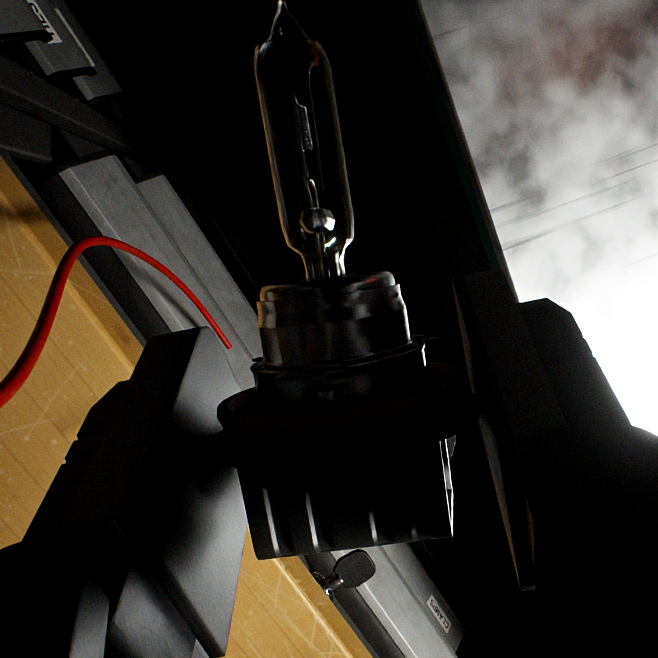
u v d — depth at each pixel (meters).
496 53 0.413
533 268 0.453
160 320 0.431
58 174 0.403
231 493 0.085
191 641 0.069
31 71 0.494
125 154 0.709
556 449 0.057
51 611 0.051
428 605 0.740
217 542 0.077
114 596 0.058
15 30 0.435
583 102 0.434
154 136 0.887
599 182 0.450
